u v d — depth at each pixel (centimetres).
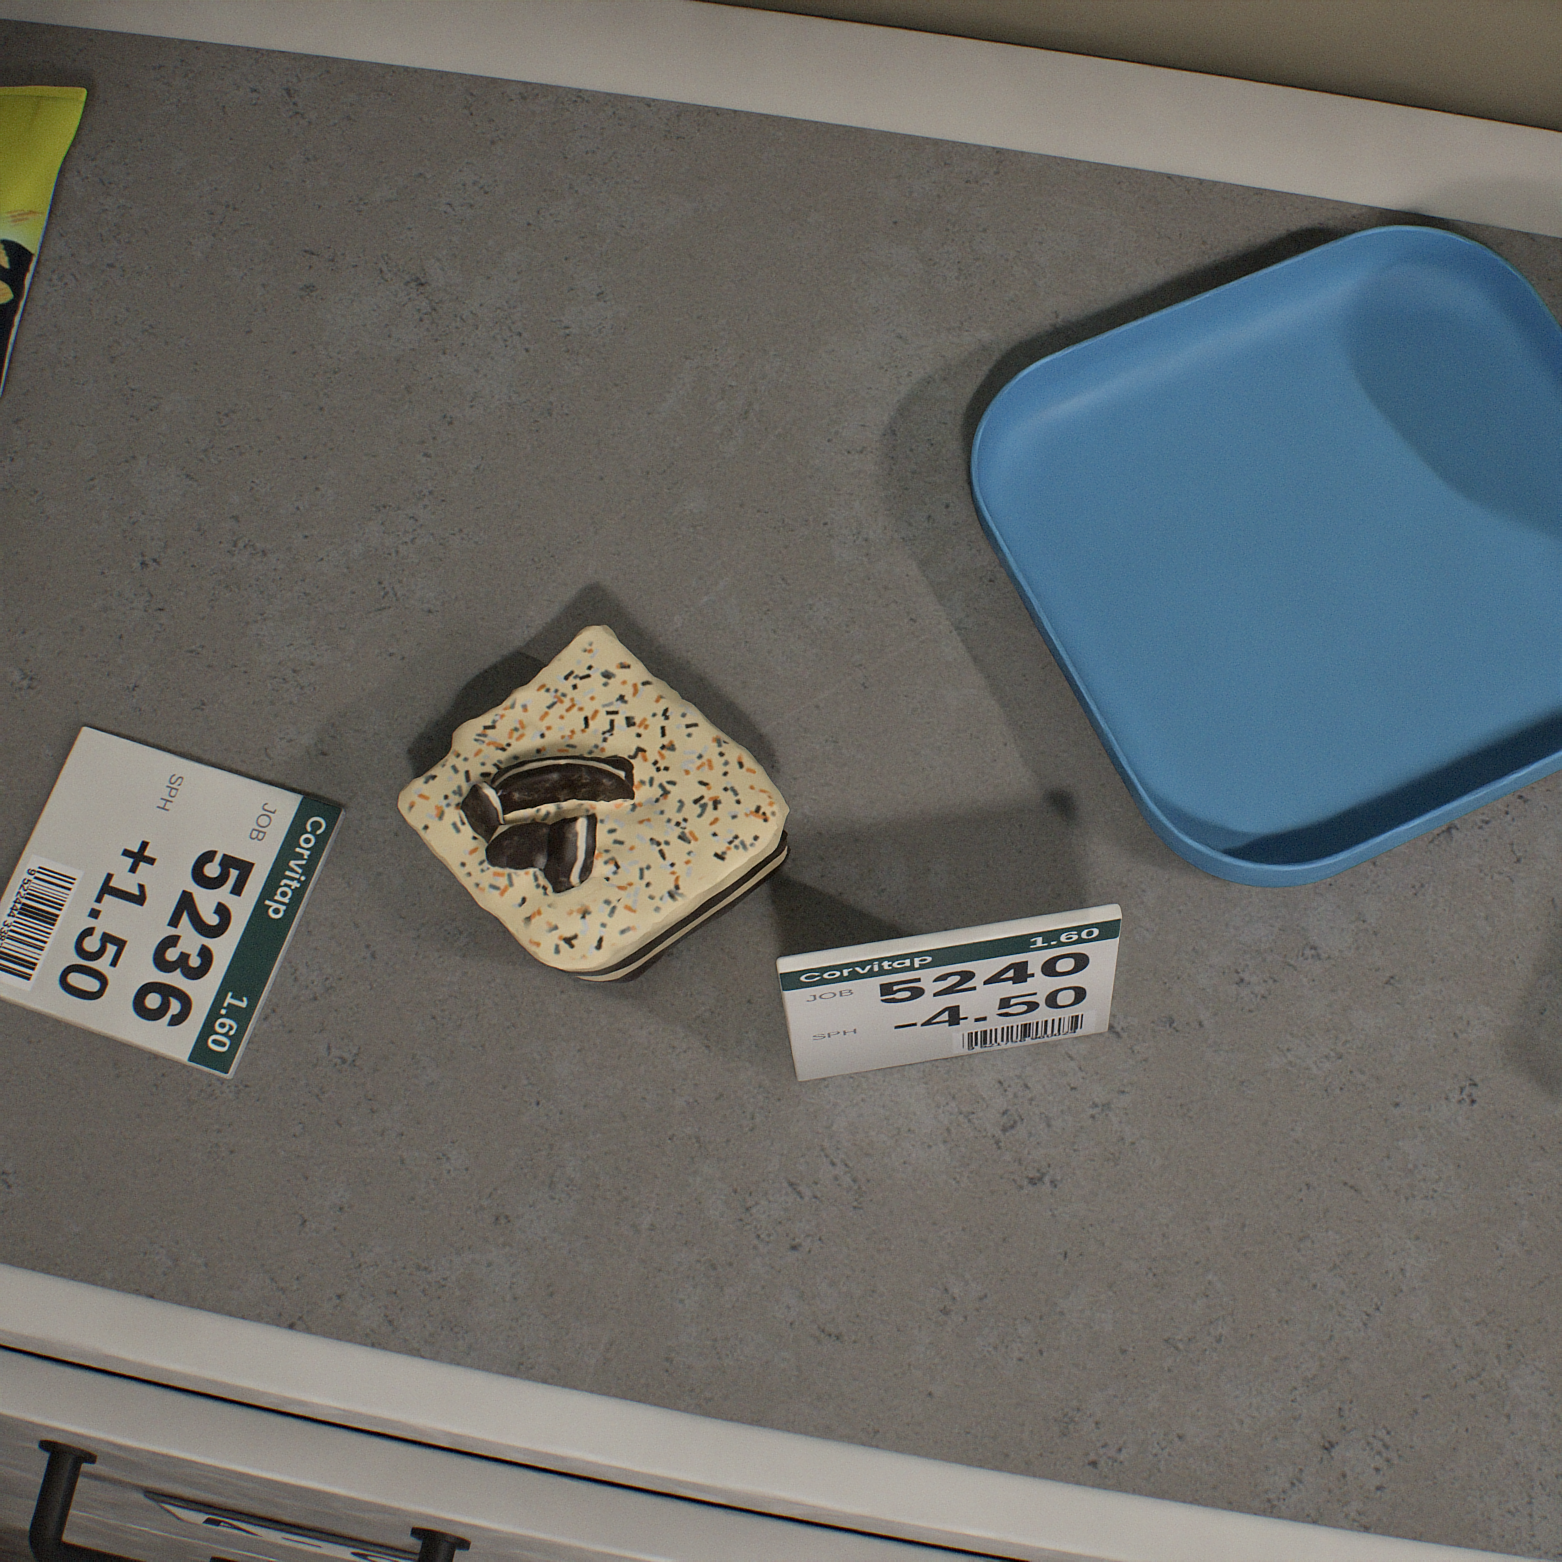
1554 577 83.2
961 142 90.1
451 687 81.8
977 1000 73.4
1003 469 84.5
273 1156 75.8
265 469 85.0
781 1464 72.5
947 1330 73.9
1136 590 83.0
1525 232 88.7
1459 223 88.8
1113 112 90.8
